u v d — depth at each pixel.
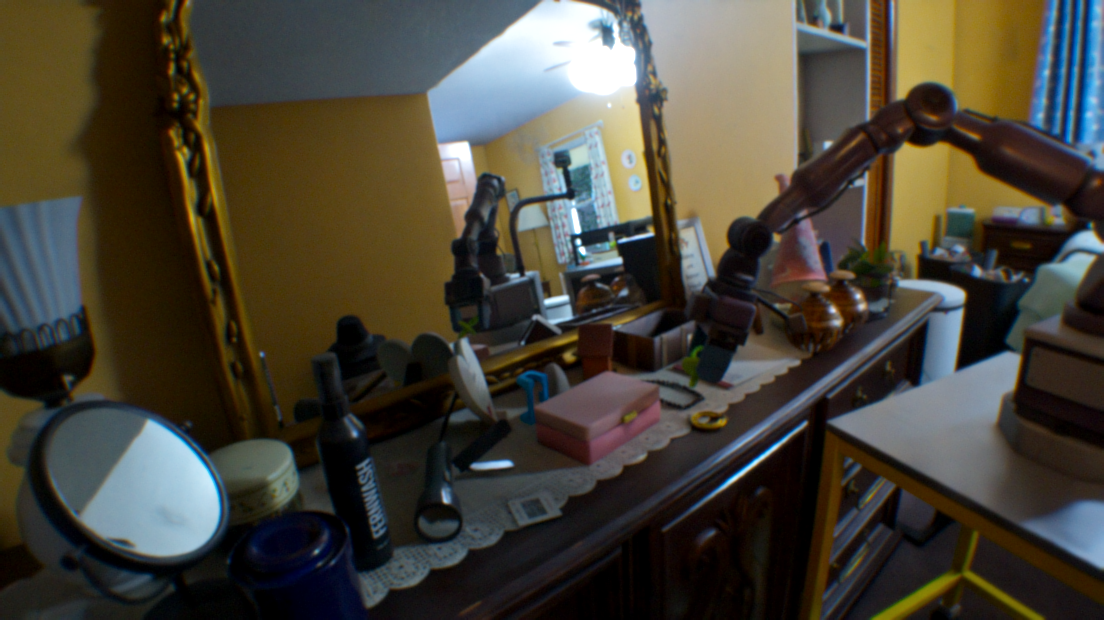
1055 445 0.631
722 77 1.332
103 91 0.582
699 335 0.786
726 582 0.866
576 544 0.567
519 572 0.532
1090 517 0.543
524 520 0.607
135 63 0.598
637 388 0.787
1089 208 0.592
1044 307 1.840
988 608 1.254
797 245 1.169
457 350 0.801
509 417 0.856
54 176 0.567
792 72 1.543
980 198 3.494
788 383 0.891
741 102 1.401
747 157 1.458
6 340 0.412
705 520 0.776
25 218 0.395
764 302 0.730
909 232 3.215
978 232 3.558
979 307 2.475
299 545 0.442
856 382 1.069
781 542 0.958
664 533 0.671
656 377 0.958
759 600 0.944
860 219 2.050
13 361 0.413
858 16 1.841
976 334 2.516
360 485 0.512
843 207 2.091
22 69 0.524
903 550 1.508
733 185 1.437
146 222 0.643
